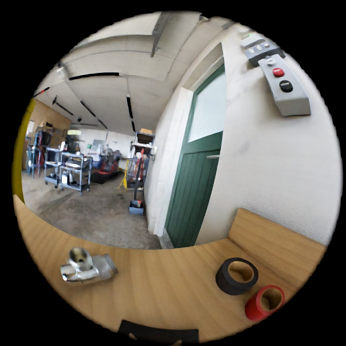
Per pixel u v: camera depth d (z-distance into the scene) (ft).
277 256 0.209
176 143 3.566
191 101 3.417
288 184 0.324
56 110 4.449
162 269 0.278
